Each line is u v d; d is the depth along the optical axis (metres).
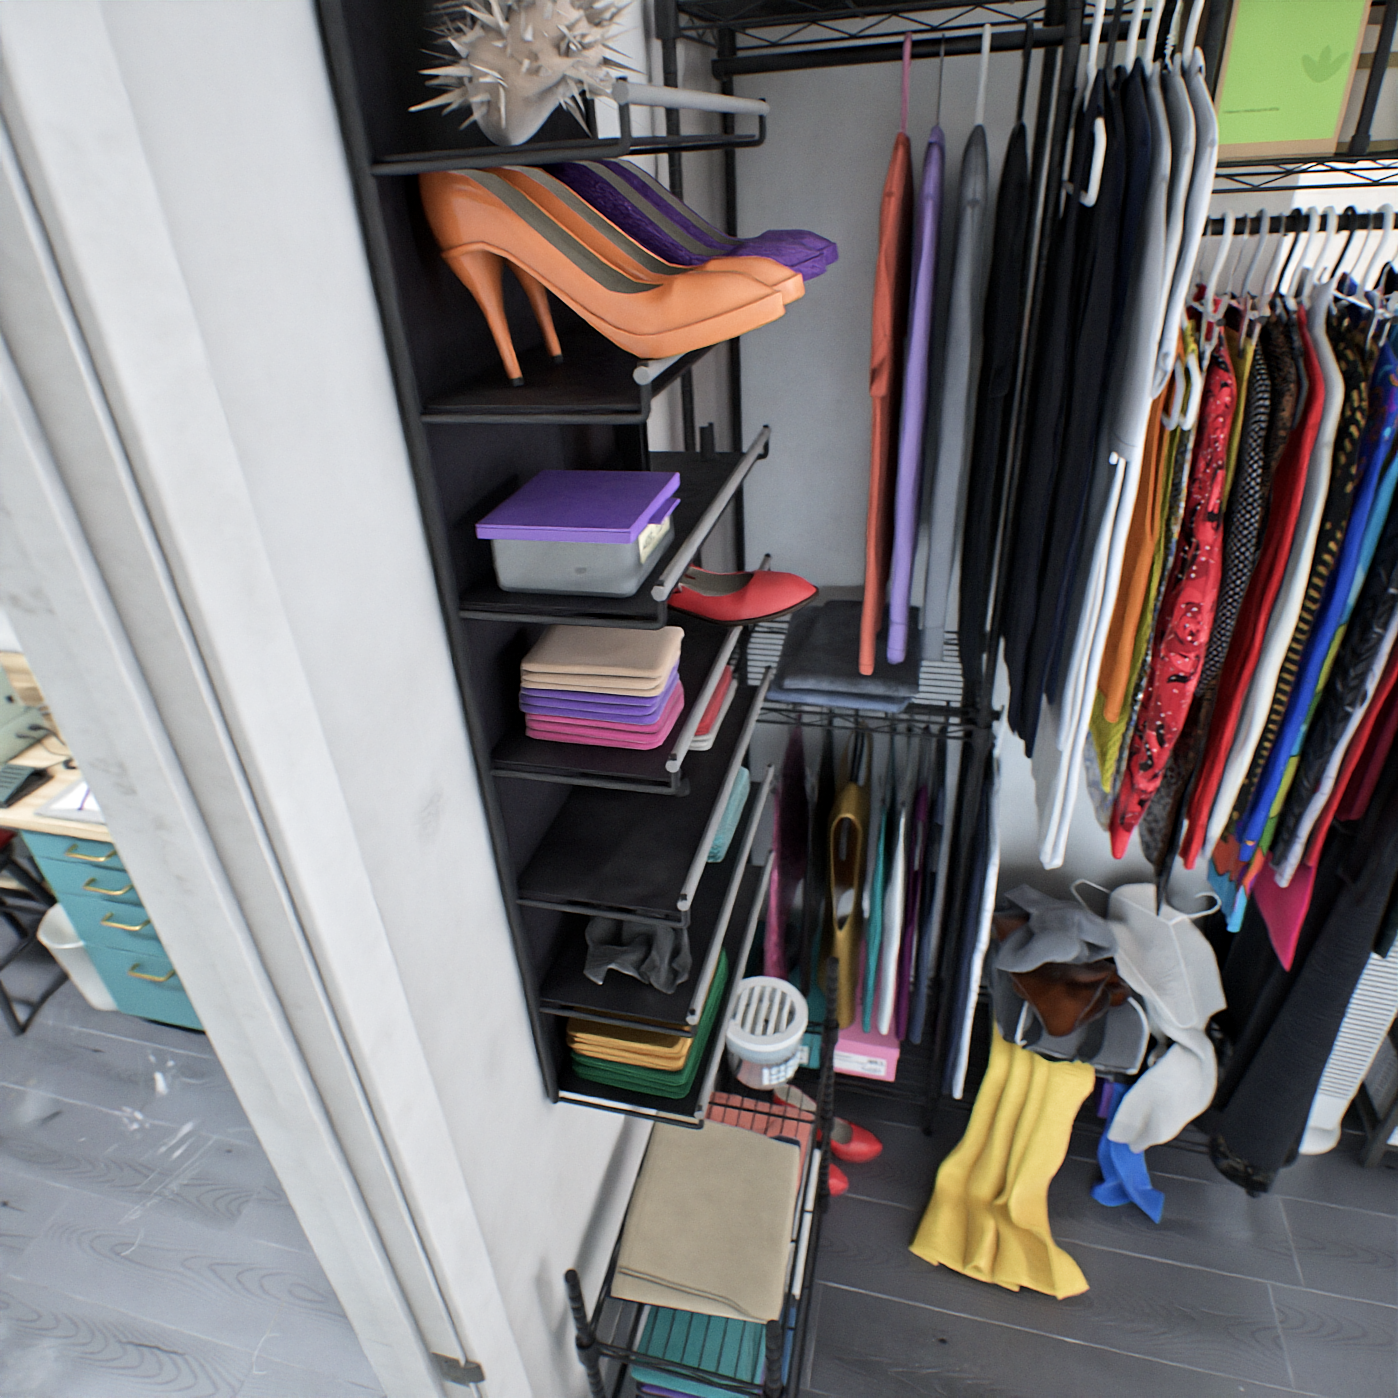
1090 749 1.718
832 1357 1.700
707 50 1.408
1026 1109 1.769
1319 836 1.381
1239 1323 1.703
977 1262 1.764
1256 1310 1.720
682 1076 1.071
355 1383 1.711
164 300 0.456
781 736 2.120
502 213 0.635
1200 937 1.789
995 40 1.171
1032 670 1.207
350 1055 0.700
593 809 1.055
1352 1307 1.712
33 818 2.038
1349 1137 1.998
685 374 1.328
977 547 1.290
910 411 1.202
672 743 0.867
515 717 0.921
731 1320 1.381
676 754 0.797
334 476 0.623
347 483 0.638
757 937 2.282
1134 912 1.888
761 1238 1.266
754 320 0.633
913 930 1.731
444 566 0.748
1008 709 1.285
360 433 0.647
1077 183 1.001
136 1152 2.152
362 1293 0.917
